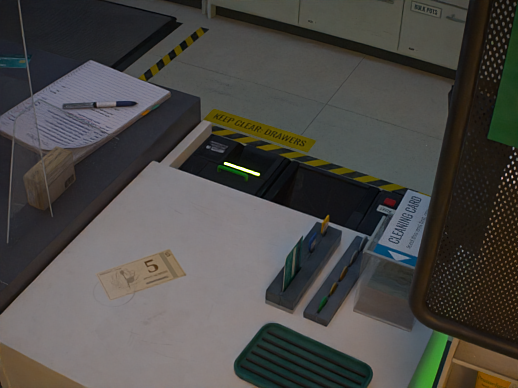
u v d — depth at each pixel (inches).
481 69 20.31
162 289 45.24
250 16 150.15
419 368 43.23
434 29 130.35
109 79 59.44
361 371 40.75
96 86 58.65
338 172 115.79
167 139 55.99
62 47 142.52
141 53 141.37
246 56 141.23
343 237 49.00
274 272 46.53
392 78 136.88
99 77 59.66
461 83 20.55
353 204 55.02
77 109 56.23
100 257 47.09
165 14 153.60
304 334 42.89
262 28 149.72
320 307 43.39
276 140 121.53
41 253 45.69
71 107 56.10
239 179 55.37
